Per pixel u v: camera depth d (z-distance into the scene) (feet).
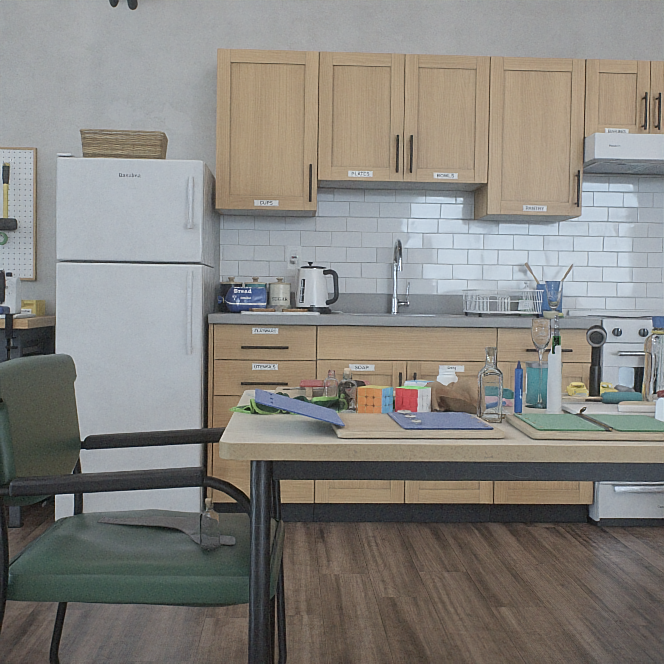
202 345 12.843
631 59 15.144
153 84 14.776
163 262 12.858
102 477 5.741
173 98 14.799
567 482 13.412
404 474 5.436
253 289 14.053
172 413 12.726
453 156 14.022
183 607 9.703
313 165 13.896
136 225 12.614
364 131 13.942
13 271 14.684
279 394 6.708
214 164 14.867
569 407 6.740
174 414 12.727
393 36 14.939
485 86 13.983
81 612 9.503
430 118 13.985
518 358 13.288
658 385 7.184
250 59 13.796
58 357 7.158
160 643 8.691
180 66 14.787
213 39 14.798
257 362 13.104
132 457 12.719
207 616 9.441
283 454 5.203
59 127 14.726
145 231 12.622
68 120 14.729
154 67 14.767
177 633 8.955
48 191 14.752
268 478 5.395
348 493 13.233
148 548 6.313
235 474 13.143
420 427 5.492
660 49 15.162
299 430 5.694
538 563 11.524
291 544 12.234
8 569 5.824
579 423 5.779
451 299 15.067
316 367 13.214
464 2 14.977
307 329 13.123
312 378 13.150
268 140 13.876
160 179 12.608
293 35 14.859
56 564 5.989
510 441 5.380
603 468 5.494
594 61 14.052
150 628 9.078
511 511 13.610
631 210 15.195
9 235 14.661
